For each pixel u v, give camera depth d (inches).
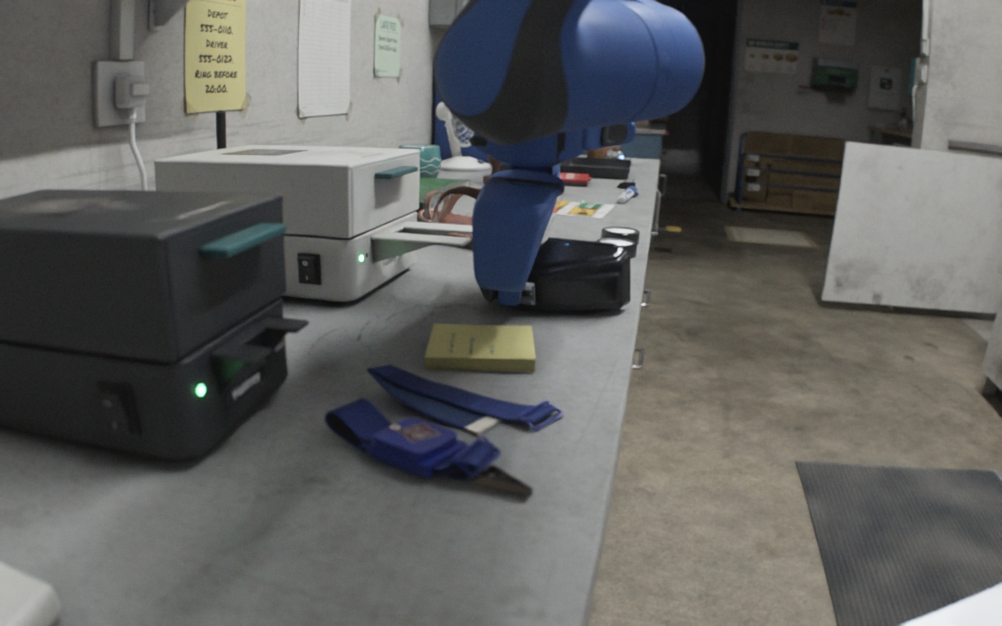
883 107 219.04
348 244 25.02
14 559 10.57
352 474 14.78
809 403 84.12
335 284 25.45
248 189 25.06
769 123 230.22
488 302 27.13
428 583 11.40
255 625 10.00
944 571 50.29
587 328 24.57
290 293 26.01
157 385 13.53
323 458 15.37
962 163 110.12
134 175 32.08
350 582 11.29
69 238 12.77
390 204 27.74
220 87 37.86
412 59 67.25
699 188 276.09
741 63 225.71
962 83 108.36
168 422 13.81
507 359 20.57
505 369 20.65
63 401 14.11
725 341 105.46
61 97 26.40
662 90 17.97
